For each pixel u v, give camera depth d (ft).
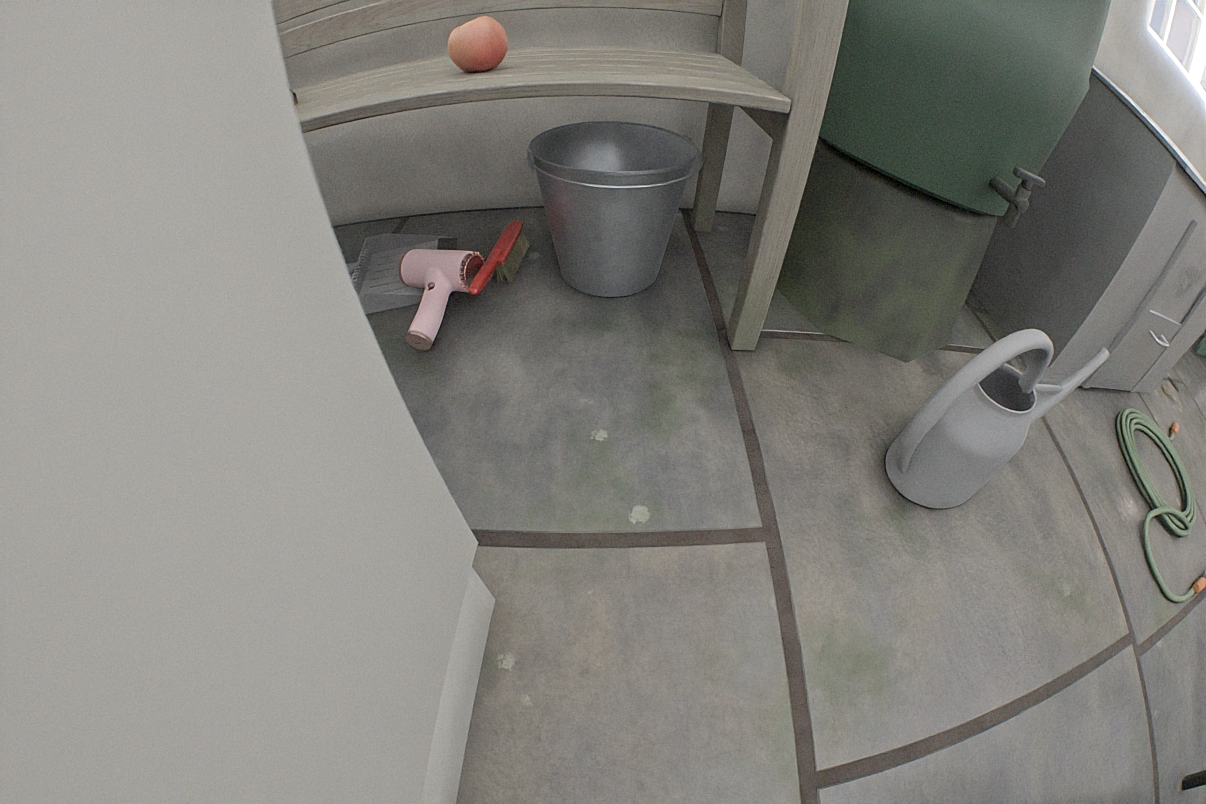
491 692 1.422
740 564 1.760
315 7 1.757
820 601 1.654
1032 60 0.983
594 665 1.506
